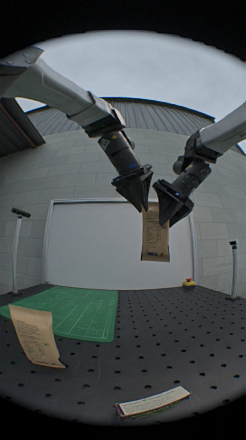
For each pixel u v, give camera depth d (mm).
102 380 81
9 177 1261
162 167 1286
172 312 411
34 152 1387
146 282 850
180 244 926
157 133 1511
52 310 392
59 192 1177
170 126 1808
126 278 859
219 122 126
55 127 1777
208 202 1178
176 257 899
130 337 256
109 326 321
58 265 877
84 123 171
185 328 269
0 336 126
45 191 1182
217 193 1219
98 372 105
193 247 896
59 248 913
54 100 85
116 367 125
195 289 697
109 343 224
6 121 699
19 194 1178
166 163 1308
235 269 431
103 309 471
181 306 460
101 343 221
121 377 92
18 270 953
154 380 76
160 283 847
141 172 222
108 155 238
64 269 870
